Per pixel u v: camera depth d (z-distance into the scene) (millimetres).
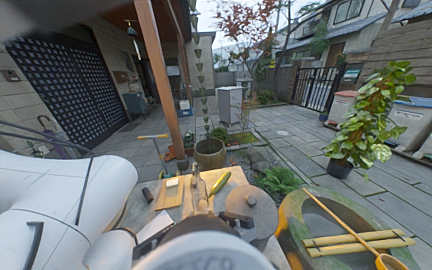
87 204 162
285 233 535
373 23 6874
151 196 536
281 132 2352
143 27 957
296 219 532
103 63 2874
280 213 604
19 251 113
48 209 139
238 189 402
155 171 1624
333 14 9332
